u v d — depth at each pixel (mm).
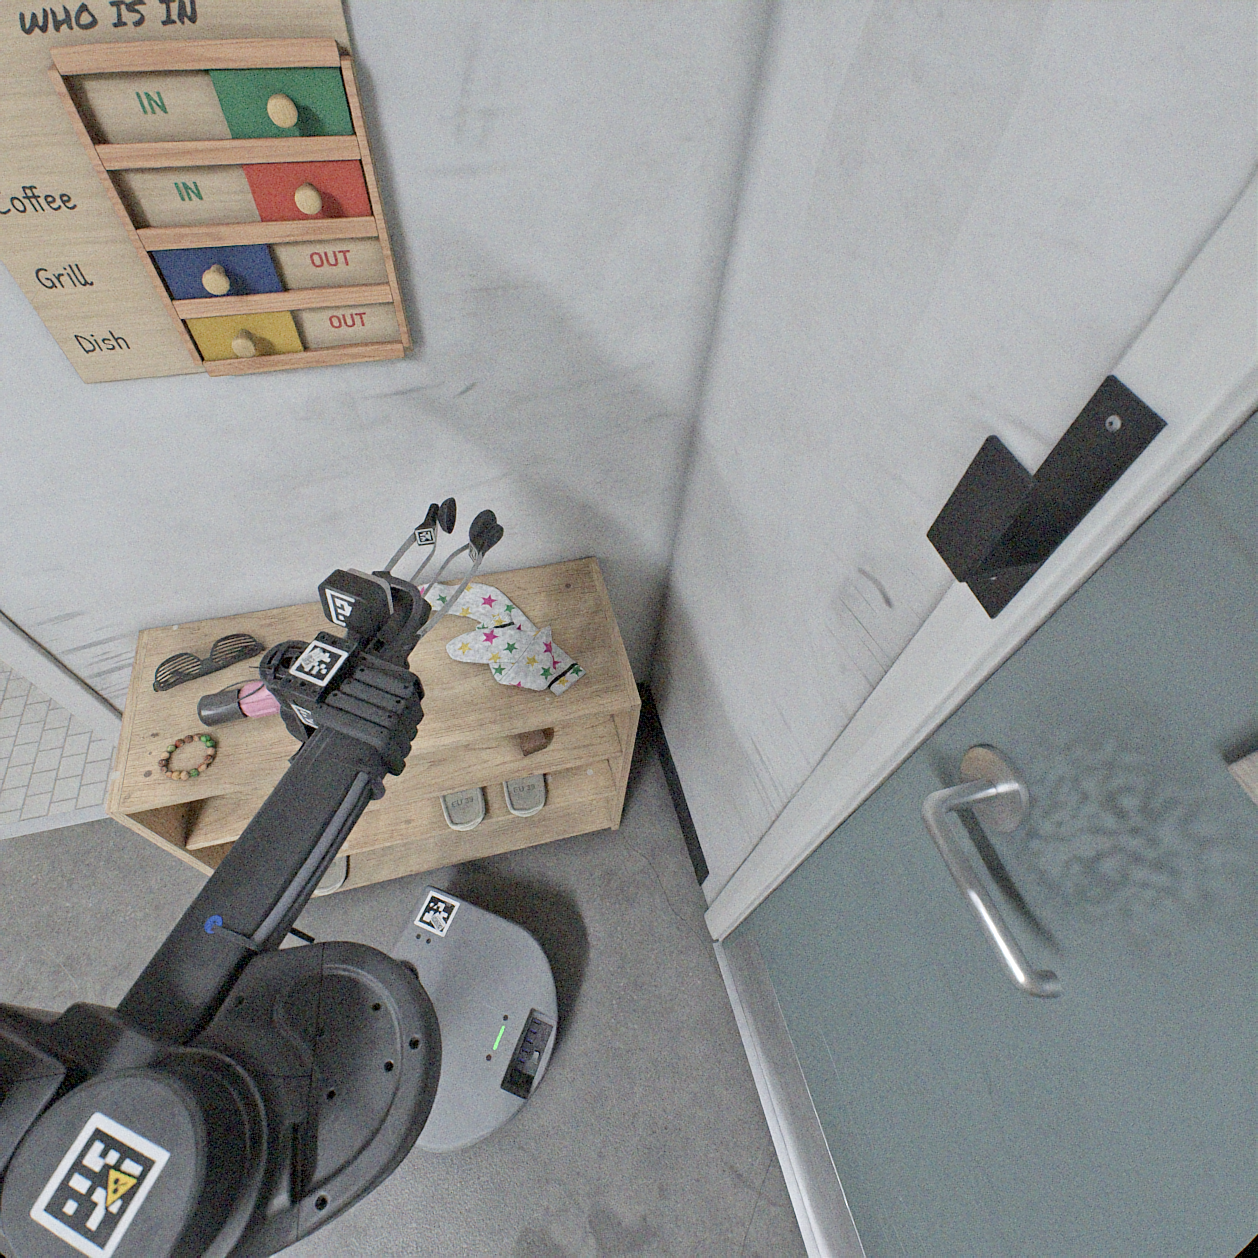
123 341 665
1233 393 289
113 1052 327
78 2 469
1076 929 435
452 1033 1078
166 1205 263
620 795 1281
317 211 586
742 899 1092
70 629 967
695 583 1089
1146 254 319
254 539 923
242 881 395
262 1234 303
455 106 588
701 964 1304
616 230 712
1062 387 376
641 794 1501
